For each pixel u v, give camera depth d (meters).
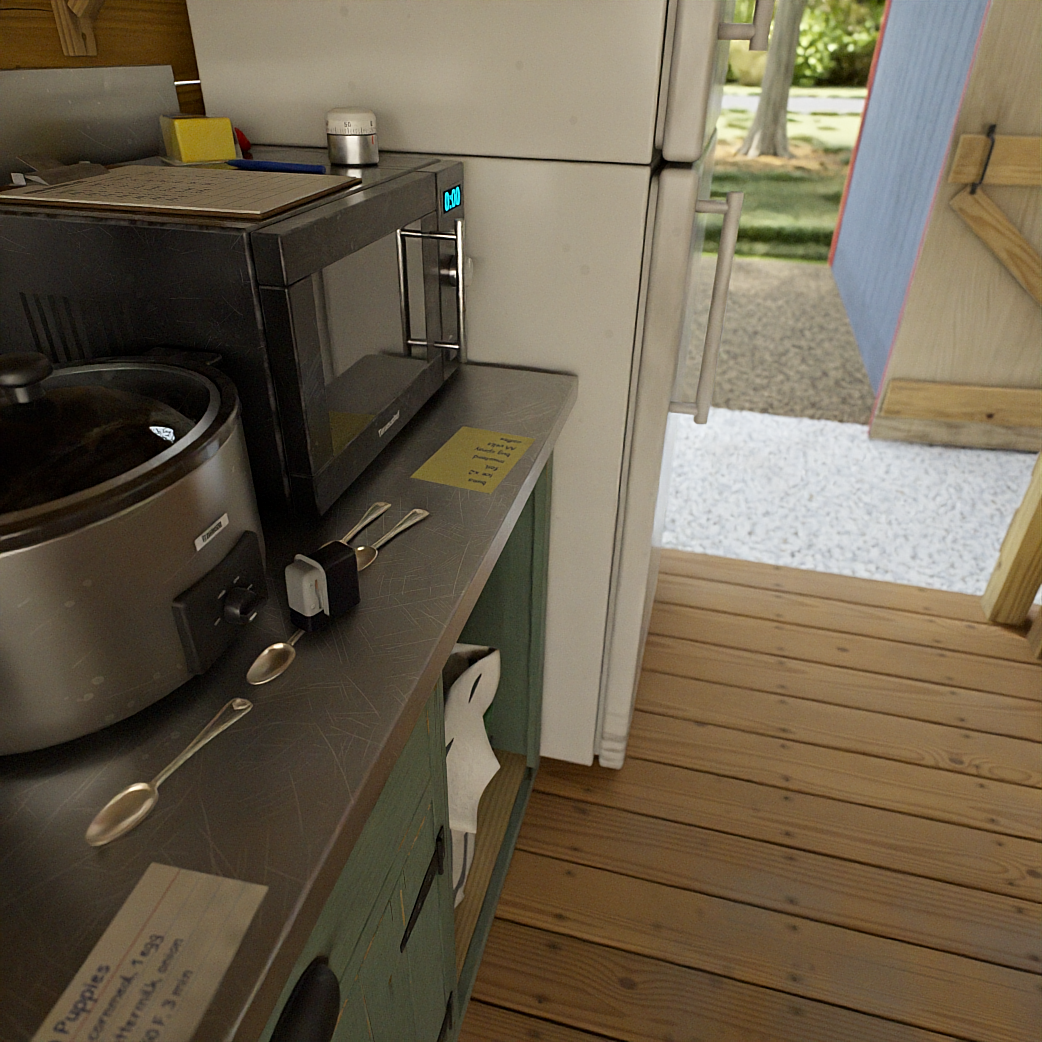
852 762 1.705
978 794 1.637
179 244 0.661
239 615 0.582
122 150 1.015
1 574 0.449
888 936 1.374
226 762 0.534
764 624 2.106
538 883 1.448
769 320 4.456
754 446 3.046
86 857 0.471
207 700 0.584
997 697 1.884
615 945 1.352
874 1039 1.230
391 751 0.566
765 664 1.970
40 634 0.478
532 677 1.416
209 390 0.618
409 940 0.807
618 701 1.521
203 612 0.560
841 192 7.933
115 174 0.842
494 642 1.432
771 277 5.283
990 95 2.441
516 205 1.088
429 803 0.804
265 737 0.554
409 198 0.878
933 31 3.420
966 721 1.815
